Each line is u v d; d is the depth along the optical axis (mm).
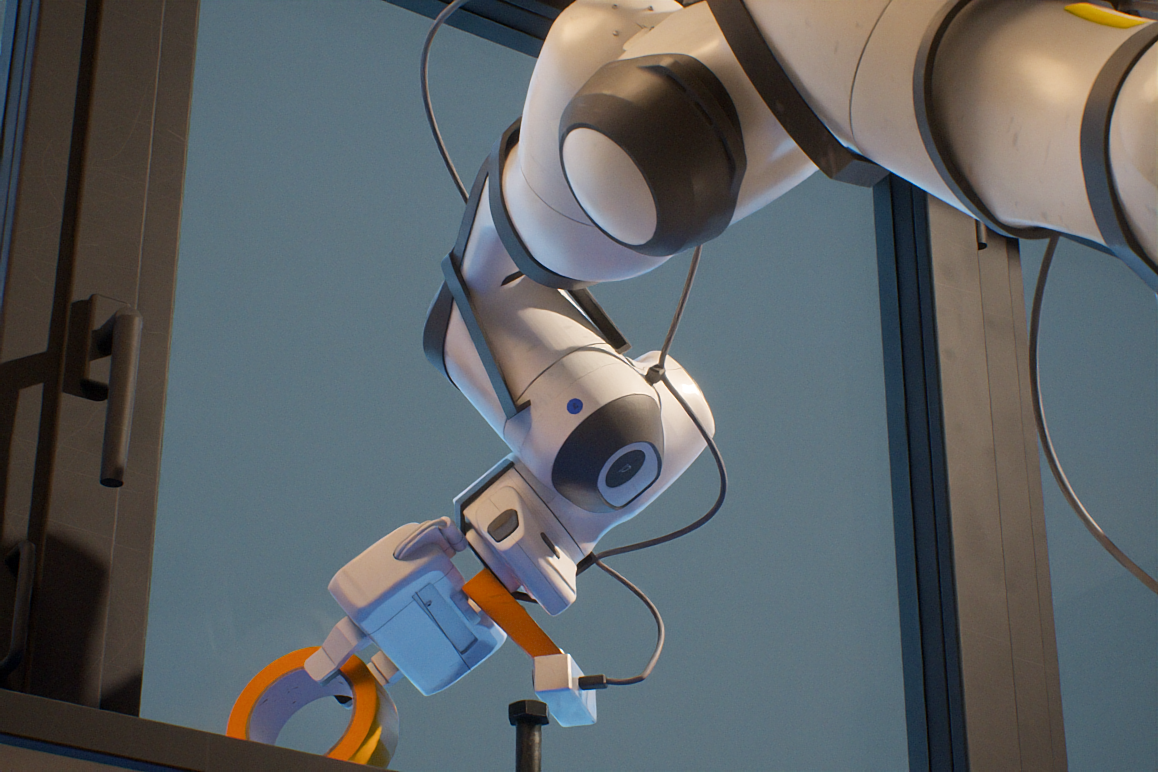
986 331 2343
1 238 1792
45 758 1162
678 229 1261
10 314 1747
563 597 1662
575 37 1362
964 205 1145
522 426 1631
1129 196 1024
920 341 2287
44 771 1160
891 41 1144
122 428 1690
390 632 1676
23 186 1794
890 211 2375
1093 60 1074
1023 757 2152
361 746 1657
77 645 1666
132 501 1742
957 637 2136
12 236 1774
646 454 1644
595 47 1355
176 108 1897
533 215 1448
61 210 1804
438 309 1664
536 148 1407
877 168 1215
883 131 1159
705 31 1259
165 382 1795
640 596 1730
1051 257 1210
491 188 1513
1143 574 1092
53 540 1687
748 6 1204
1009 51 1110
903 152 1157
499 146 1506
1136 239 1041
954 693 2120
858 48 1155
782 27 1186
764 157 1262
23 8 1899
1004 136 1103
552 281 1507
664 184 1242
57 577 1678
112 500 1724
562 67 1363
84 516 1707
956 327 2288
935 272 2302
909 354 2296
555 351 1631
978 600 2165
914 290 2314
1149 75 1007
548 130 1389
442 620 1725
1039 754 2164
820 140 1192
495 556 1702
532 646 1688
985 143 1113
